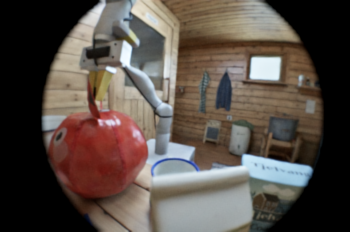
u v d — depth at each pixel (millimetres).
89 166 177
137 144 247
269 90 2176
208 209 84
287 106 2051
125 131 234
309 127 1898
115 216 206
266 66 2192
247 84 2326
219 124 2621
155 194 81
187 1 1342
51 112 643
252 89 2300
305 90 1877
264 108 2236
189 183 87
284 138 1659
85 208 204
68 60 686
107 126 213
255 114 2319
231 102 2499
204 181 91
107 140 200
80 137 183
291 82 1976
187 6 1439
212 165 1784
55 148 173
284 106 2075
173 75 1863
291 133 1624
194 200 85
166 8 1462
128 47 279
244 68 2306
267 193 120
